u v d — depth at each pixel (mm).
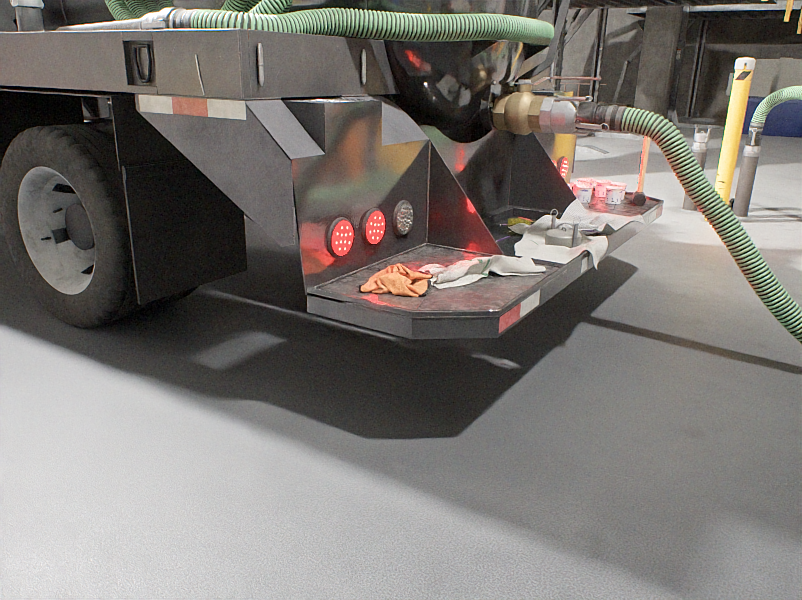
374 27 2163
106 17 3068
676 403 2228
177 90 1973
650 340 2750
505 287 2054
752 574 1470
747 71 4628
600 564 1490
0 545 1507
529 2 2626
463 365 2479
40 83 2331
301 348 2597
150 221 2357
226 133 1913
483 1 2383
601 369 2471
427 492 1730
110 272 2472
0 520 1589
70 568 1444
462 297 1955
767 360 2581
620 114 2442
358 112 2024
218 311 2967
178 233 2472
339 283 2058
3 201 2742
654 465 1872
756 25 15244
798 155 9401
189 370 2389
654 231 4661
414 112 2614
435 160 2420
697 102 16316
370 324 1880
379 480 1776
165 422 2039
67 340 2623
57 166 2473
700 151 5190
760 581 1450
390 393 2253
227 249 2696
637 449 1949
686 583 1440
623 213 3181
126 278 2502
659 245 4282
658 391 2309
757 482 1804
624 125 2451
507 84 2765
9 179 2673
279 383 2306
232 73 1839
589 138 11179
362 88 2295
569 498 1718
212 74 1880
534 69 2758
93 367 2396
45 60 2280
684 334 2822
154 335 2690
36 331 2704
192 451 1890
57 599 1360
